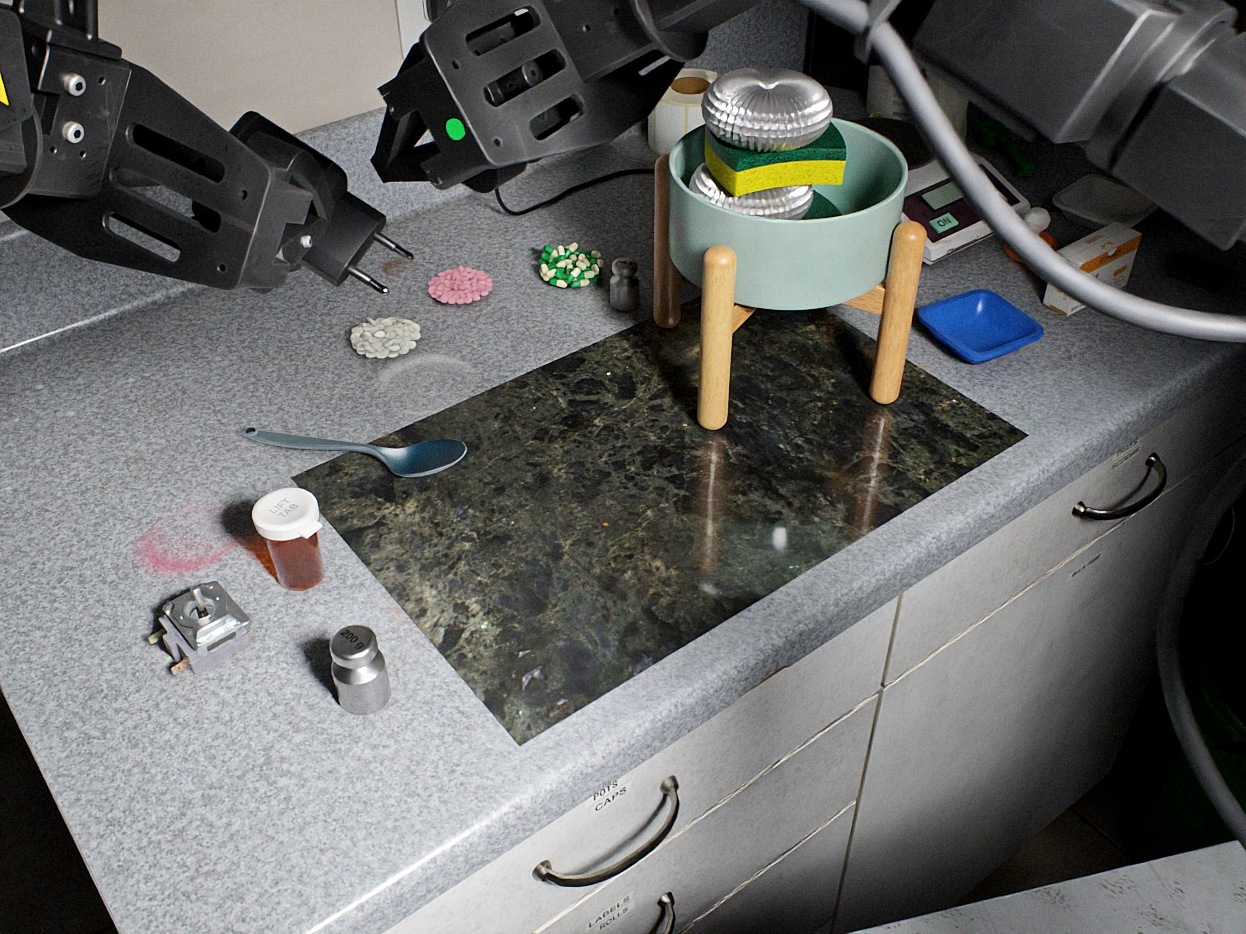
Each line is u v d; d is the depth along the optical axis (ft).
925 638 3.183
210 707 2.362
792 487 2.831
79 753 2.282
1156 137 0.953
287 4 3.303
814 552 2.670
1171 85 0.927
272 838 2.144
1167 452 3.585
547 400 3.084
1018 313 3.248
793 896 3.599
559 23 1.273
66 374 3.182
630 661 2.440
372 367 3.200
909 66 0.971
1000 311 3.291
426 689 2.393
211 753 2.281
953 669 3.431
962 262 3.580
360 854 2.120
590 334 3.309
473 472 2.876
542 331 3.321
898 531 2.723
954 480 2.847
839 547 2.681
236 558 2.669
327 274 1.636
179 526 2.746
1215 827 4.631
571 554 2.668
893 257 2.787
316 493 2.823
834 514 2.761
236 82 3.329
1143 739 5.873
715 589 2.587
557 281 3.458
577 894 2.710
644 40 1.238
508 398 3.091
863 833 3.692
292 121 3.492
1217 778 1.353
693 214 2.739
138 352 3.255
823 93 2.679
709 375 2.860
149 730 2.321
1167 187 0.967
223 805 2.196
